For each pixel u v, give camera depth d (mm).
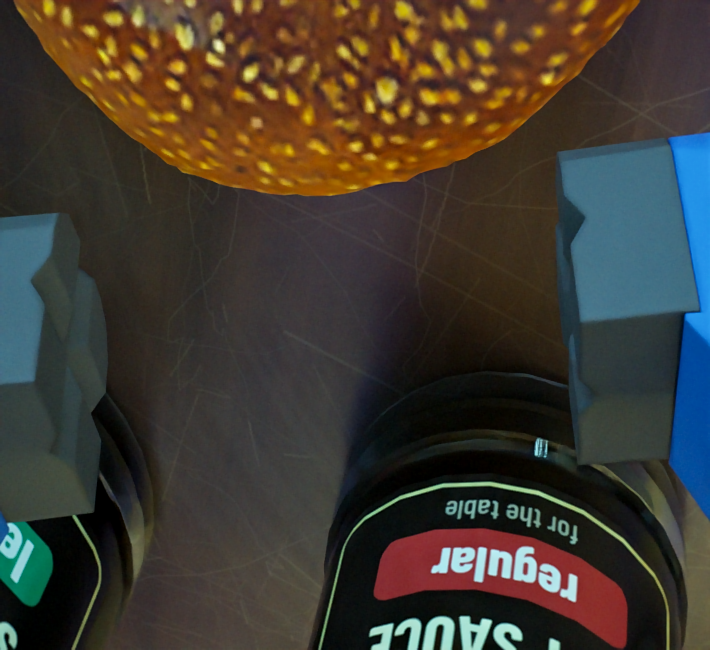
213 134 173
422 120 167
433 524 196
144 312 228
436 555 191
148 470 246
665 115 192
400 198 207
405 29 160
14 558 207
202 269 222
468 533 193
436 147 171
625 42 188
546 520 195
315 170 176
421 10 159
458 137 170
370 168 175
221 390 233
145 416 240
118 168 215
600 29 164
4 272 114
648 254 107
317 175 177
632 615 192
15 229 117
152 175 215
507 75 163
